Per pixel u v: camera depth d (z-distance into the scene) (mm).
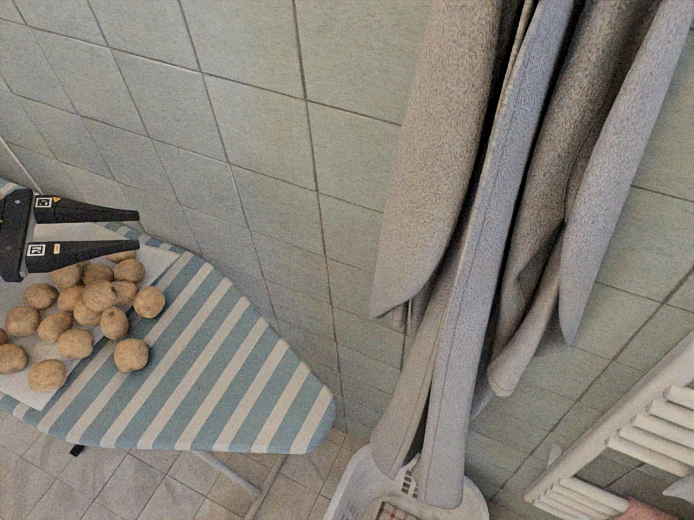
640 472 909
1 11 720
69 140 922
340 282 873
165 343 790
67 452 1564
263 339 788
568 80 331
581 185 353
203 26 573
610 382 742
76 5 641
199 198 871
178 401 731
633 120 318
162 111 729
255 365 761
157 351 781
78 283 867
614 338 664
